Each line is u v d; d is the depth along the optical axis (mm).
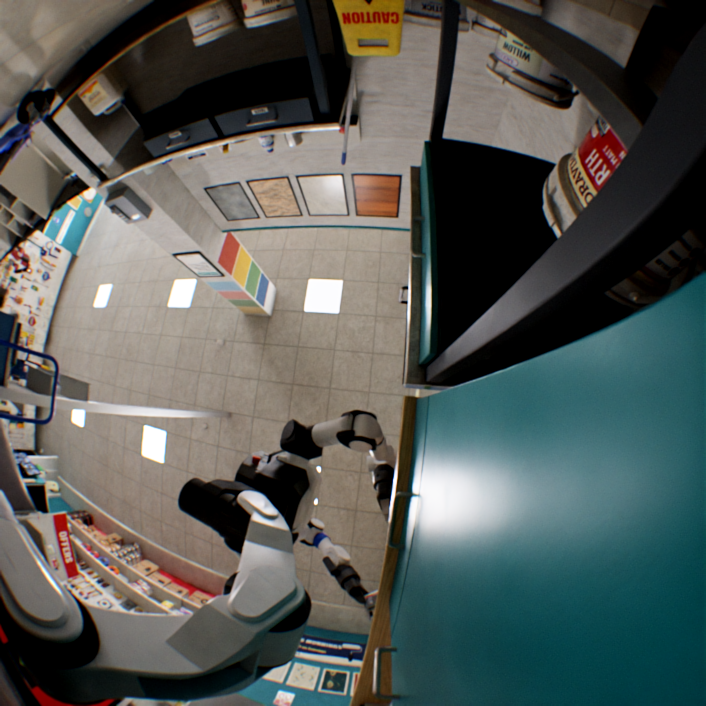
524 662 55
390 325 4215
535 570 93
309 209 2327
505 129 1109
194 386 4364
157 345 4649
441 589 217
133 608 2127
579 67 55
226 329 4526
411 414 623
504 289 511
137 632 138
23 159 765
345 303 4378
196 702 264
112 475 4167
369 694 415
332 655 2464
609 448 71
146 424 4317
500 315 236
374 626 501
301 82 790
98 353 4849
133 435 4301
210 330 4562
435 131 611
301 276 4581
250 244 4878
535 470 123
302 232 4795
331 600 3324
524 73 244
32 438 4282
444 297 521
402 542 517
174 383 4425
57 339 5245
